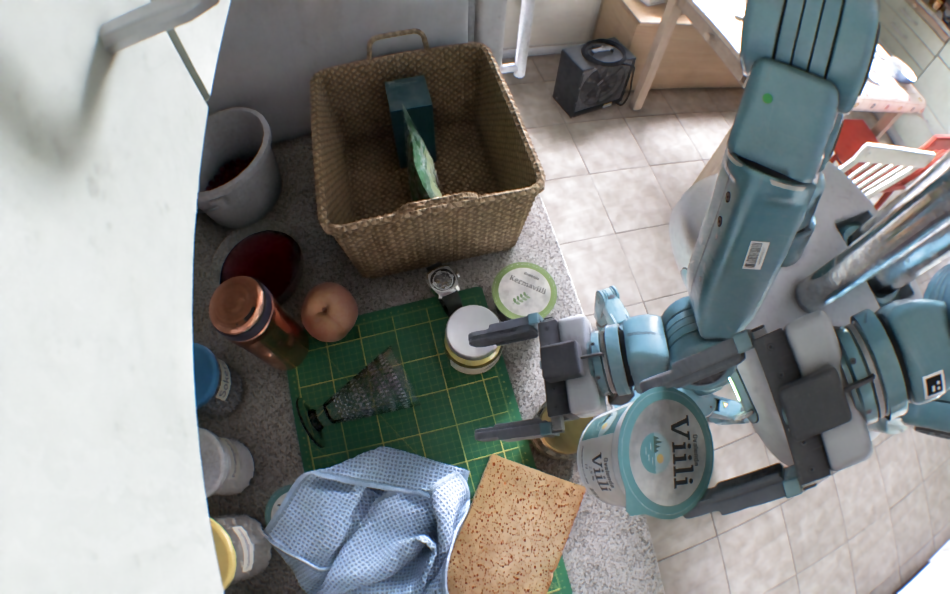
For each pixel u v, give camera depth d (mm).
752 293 318
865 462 1401
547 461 582
